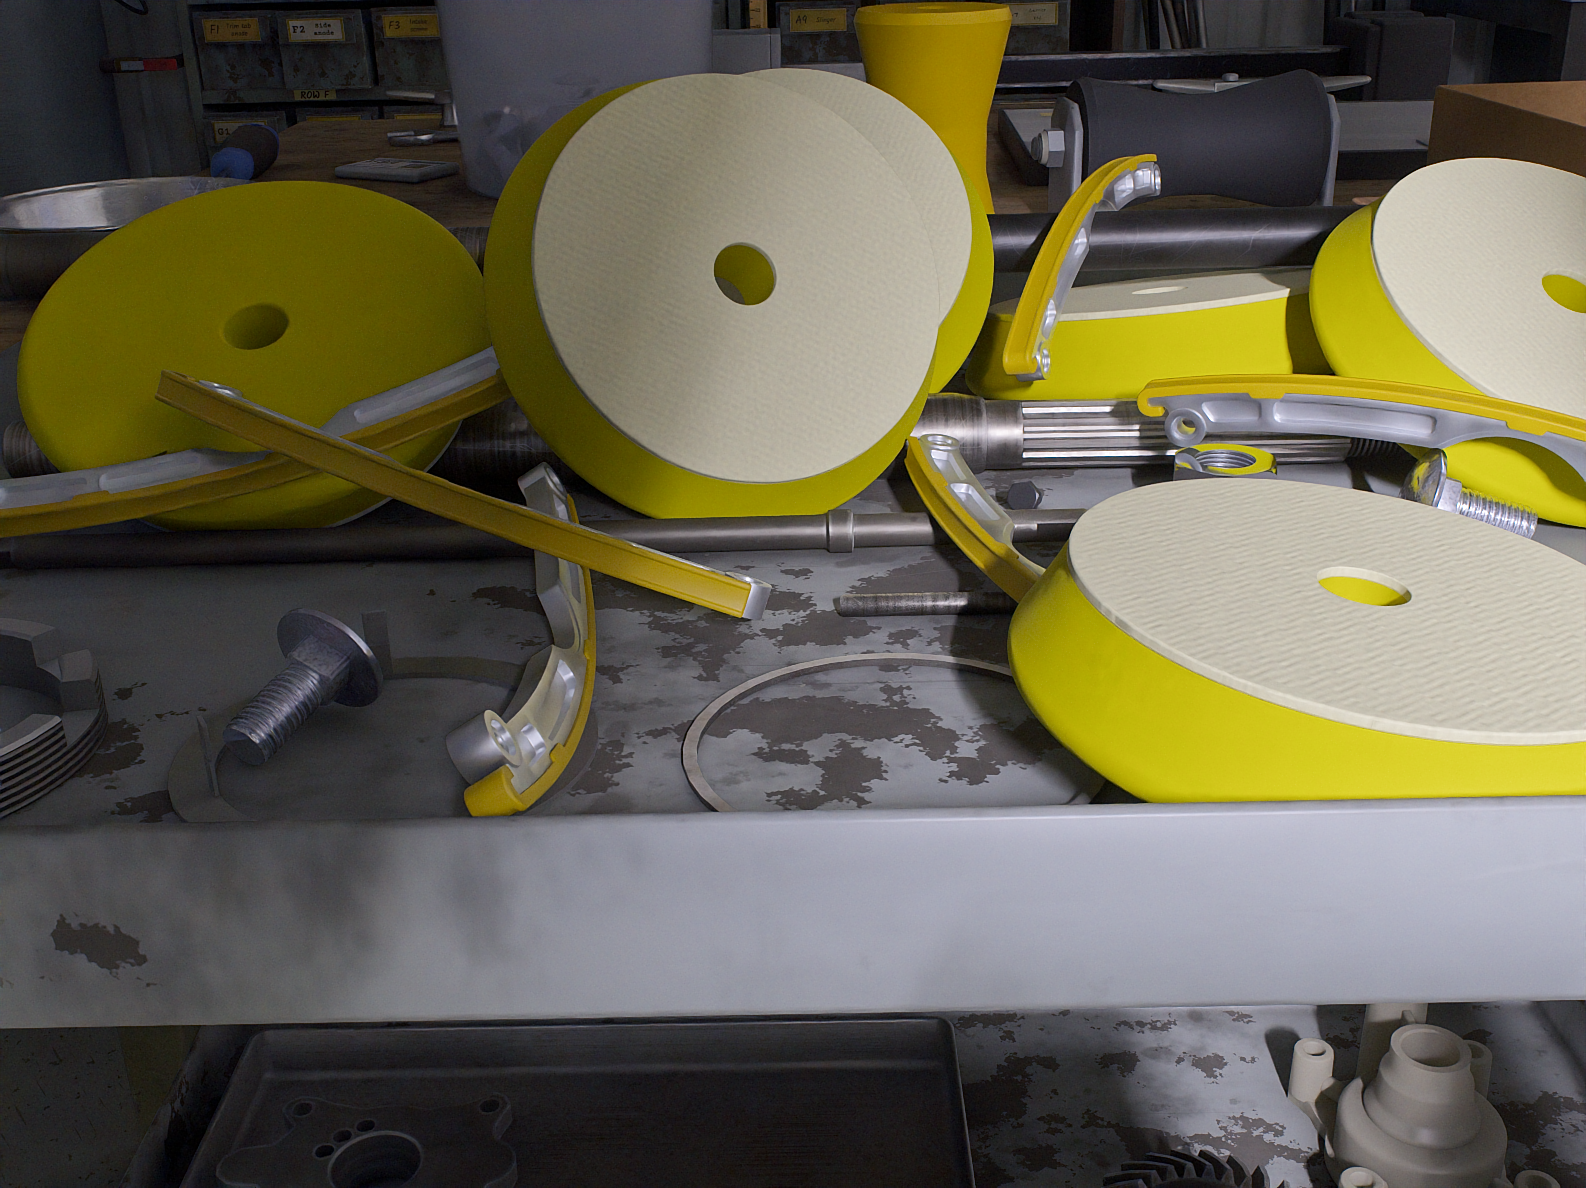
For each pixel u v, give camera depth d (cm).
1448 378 49.8
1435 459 49.0
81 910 31.0
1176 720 32.8
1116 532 38.4
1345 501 41.7
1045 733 39.8
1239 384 50.6
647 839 30.3
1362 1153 72.4
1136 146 88.8
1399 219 53.4
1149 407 52.3
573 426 49.4
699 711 41.3
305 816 37.1
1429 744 31.1
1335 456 55.8
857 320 51.8
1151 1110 79.0
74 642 46.1
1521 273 52.8
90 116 275.2
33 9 262.8
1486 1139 72.2
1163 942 31.2
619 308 49.2
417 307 54.2
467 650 45.0
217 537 50.6
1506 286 52.2
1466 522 41.1
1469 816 30.1
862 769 38.4
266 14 276.3
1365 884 30.6
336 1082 81.9
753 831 30.2
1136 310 56.7
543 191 49.1
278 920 31.0
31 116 266.7
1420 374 50.3
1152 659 33.4
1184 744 32.7
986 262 60.5
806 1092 80.3
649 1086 81.0
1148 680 33.4
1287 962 31.3
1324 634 34.3
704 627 46.0
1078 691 34.7
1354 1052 82.5
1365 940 31.1
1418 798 30.2
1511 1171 74.8
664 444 48.9
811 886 30.7
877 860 30.5
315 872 30.6
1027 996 31.6
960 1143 74.3
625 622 46.4
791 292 51.2
